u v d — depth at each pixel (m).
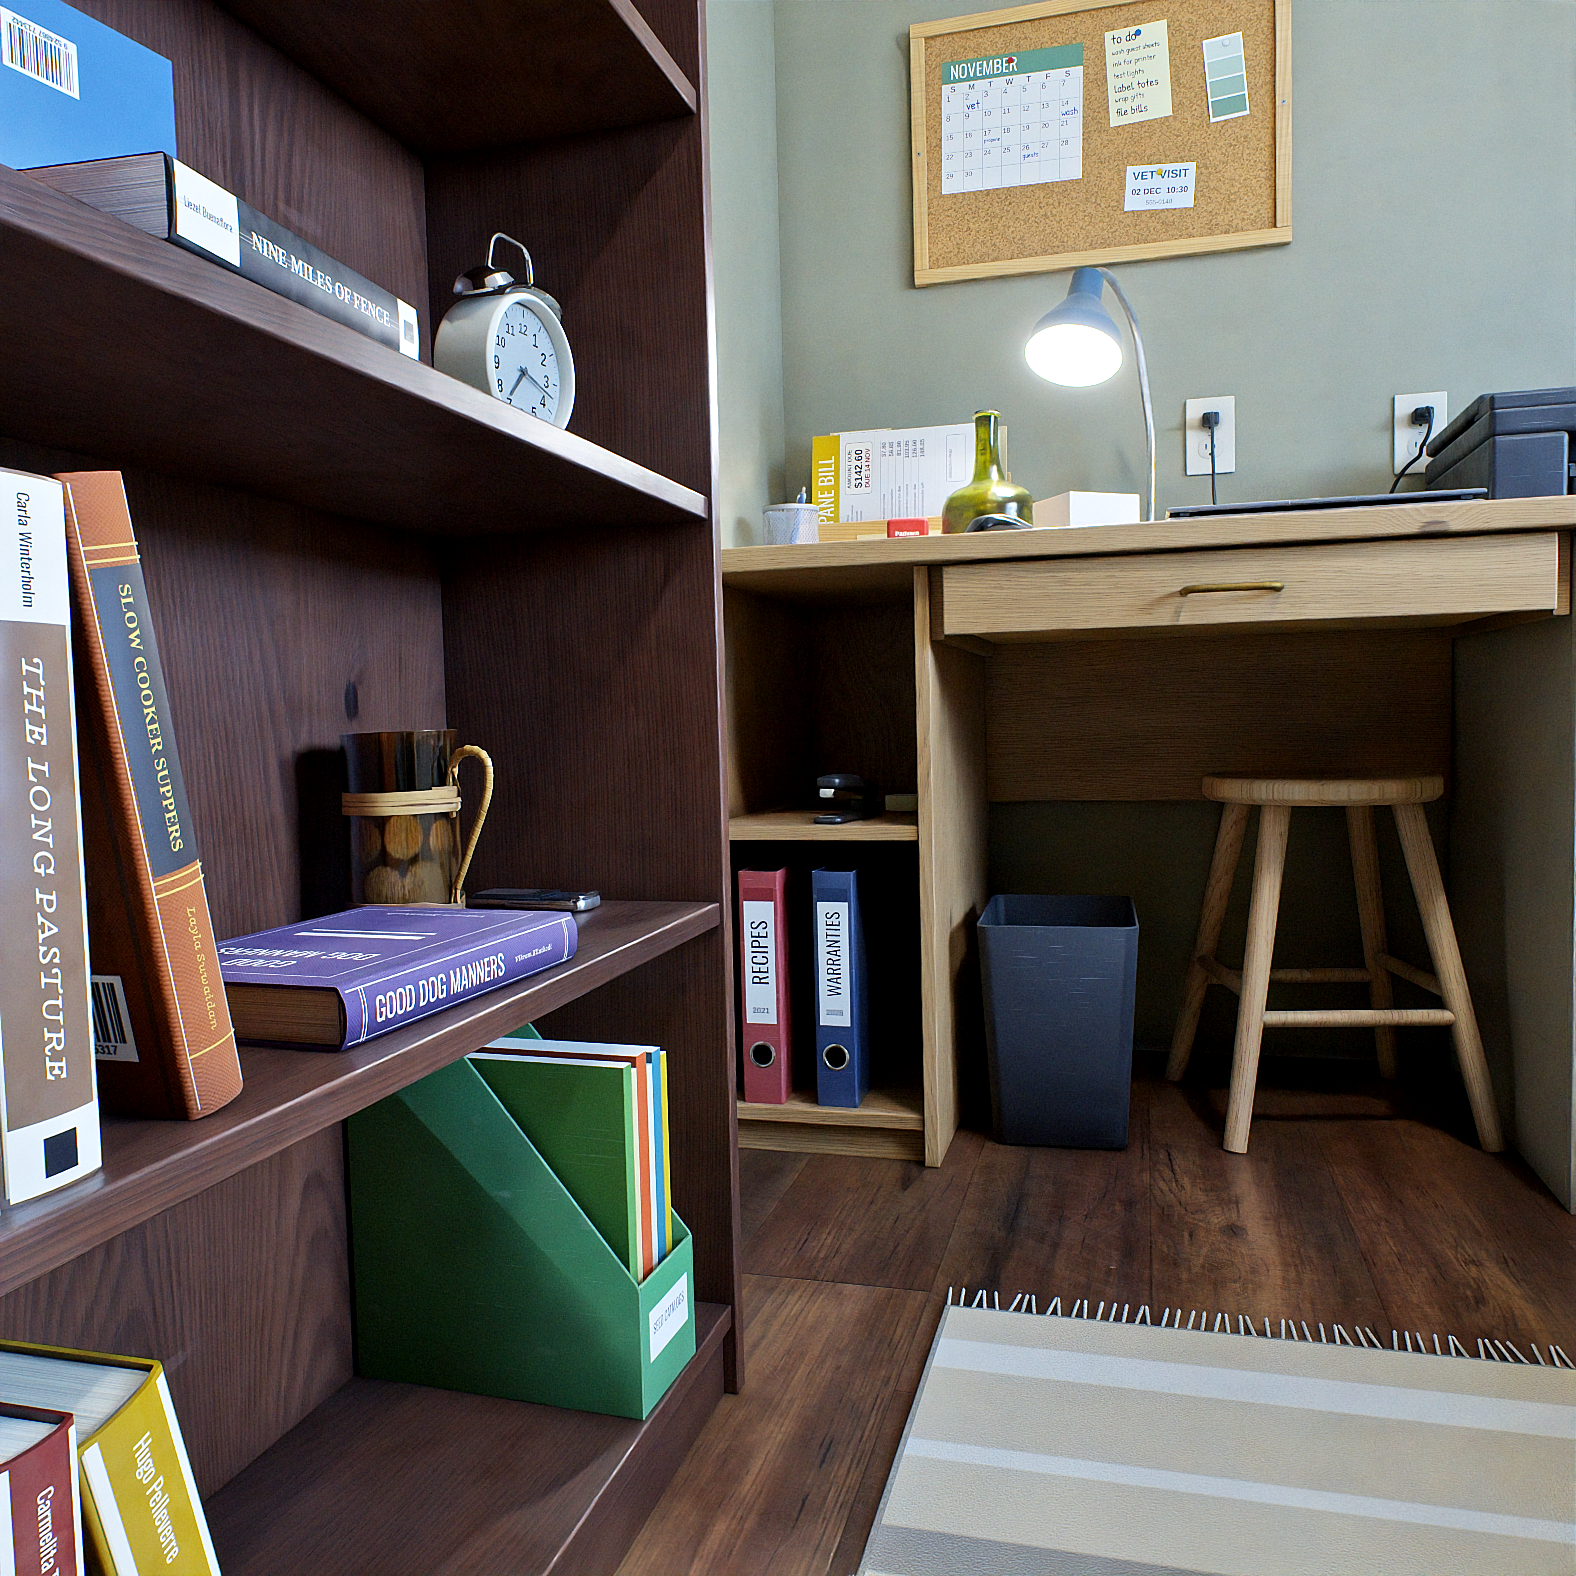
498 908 0.996
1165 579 1.393
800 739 2.024
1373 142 1.844
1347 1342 1.083
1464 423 1.595
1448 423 1.841
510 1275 0.878
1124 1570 0.796
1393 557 1.331
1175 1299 1.169
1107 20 1.923
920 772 1.495
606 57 0.878
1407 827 1.573
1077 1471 0.900
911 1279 1.224
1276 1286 1.190
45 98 0.587
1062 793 1.972
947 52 1.989
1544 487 1.457
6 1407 0.423
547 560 1.022
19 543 0.395
